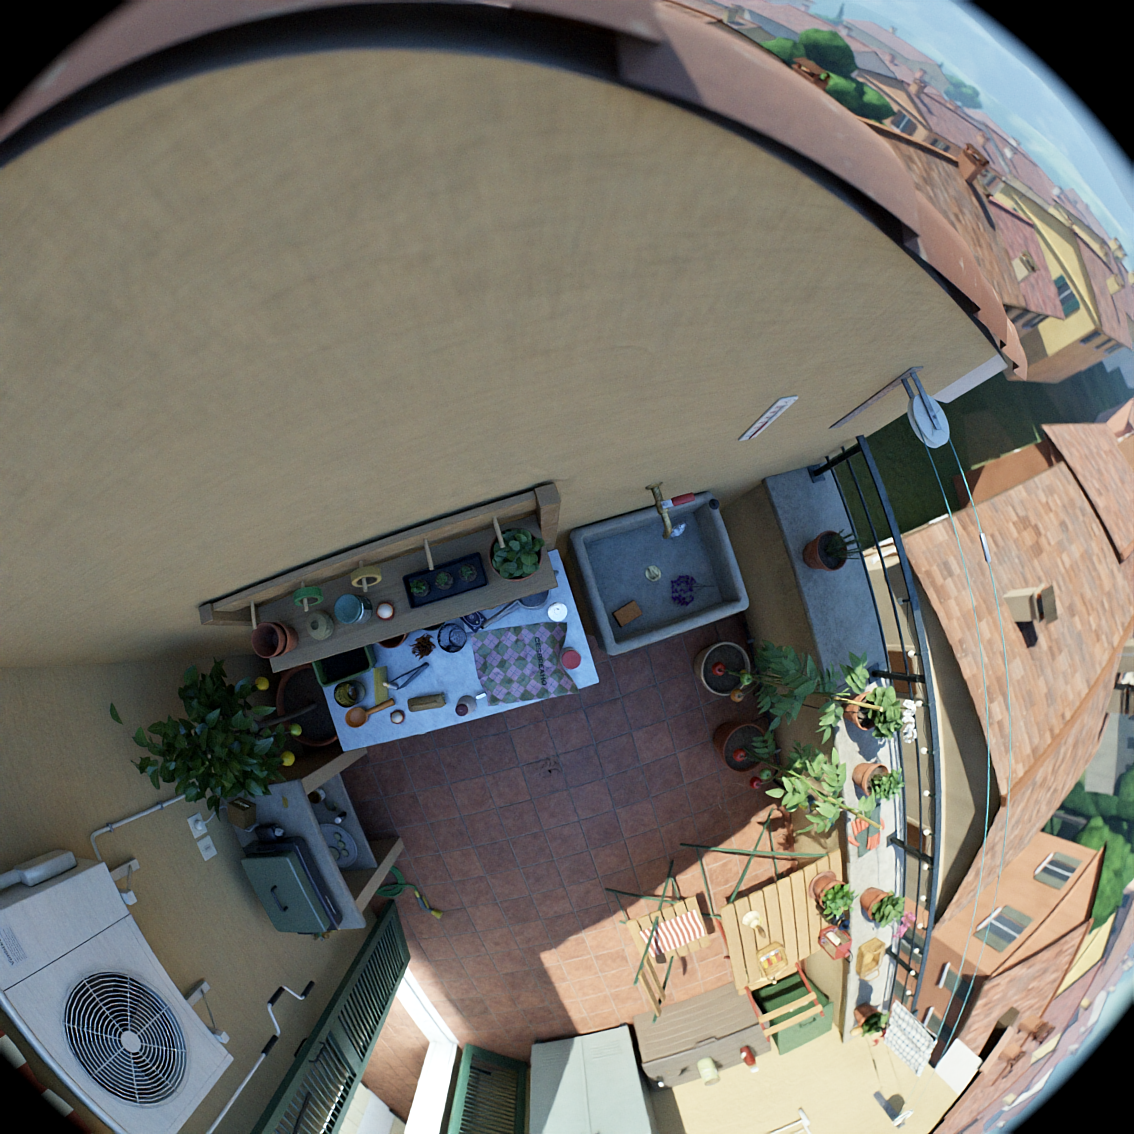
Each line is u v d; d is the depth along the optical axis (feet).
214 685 3.721
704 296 1.296
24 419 0.562
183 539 1.767
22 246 0.210
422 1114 4.124
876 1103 2.203
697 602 5.293
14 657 1.853
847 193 0.924
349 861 5.793
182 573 2.158
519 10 0.459
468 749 7.274
